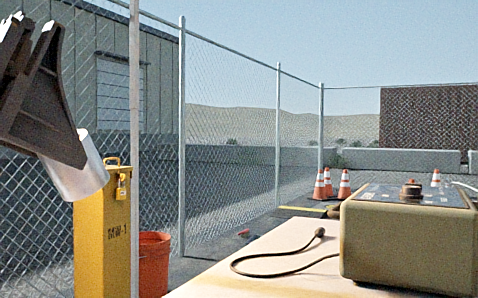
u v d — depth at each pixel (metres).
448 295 0.614
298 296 0.614
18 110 0.301
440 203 0.627
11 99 0.297
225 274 0.707
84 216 1.545
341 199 6.116
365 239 0.643
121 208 1.592
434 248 0.600
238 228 4.273
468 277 0.582
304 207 5.517
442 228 0.594
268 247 0.876
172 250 3.459
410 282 0.616
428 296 0.619
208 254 3.354
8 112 0.296
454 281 0.590
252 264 0.762
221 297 0.608
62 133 0.343
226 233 4.057
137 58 2.125
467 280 0.583
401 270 0.621
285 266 0.752
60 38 0.320
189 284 0.659
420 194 0.675
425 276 0.607
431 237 0.601
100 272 1.520
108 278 1.538
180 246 3.229
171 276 2.837
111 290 1.555
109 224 1.535
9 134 0.313
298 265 0.758
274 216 4.873
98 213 1.513
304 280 0.681
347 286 0.656
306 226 1.076
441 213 0.595
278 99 5.281
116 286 1.580
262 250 0.853
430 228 0.601
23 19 0.312
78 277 1.571
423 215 0.605
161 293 2.410
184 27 3.203
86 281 1.553
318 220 1.151
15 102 0.299
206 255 3.327
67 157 0.348
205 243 3.685
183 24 3.197
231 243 3.693
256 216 4.894
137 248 2.175
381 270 0.634
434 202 0.636
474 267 0.579
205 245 3.620
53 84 0.335
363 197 0.679
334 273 0.717
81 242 1.557
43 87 0.329
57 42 0.321
